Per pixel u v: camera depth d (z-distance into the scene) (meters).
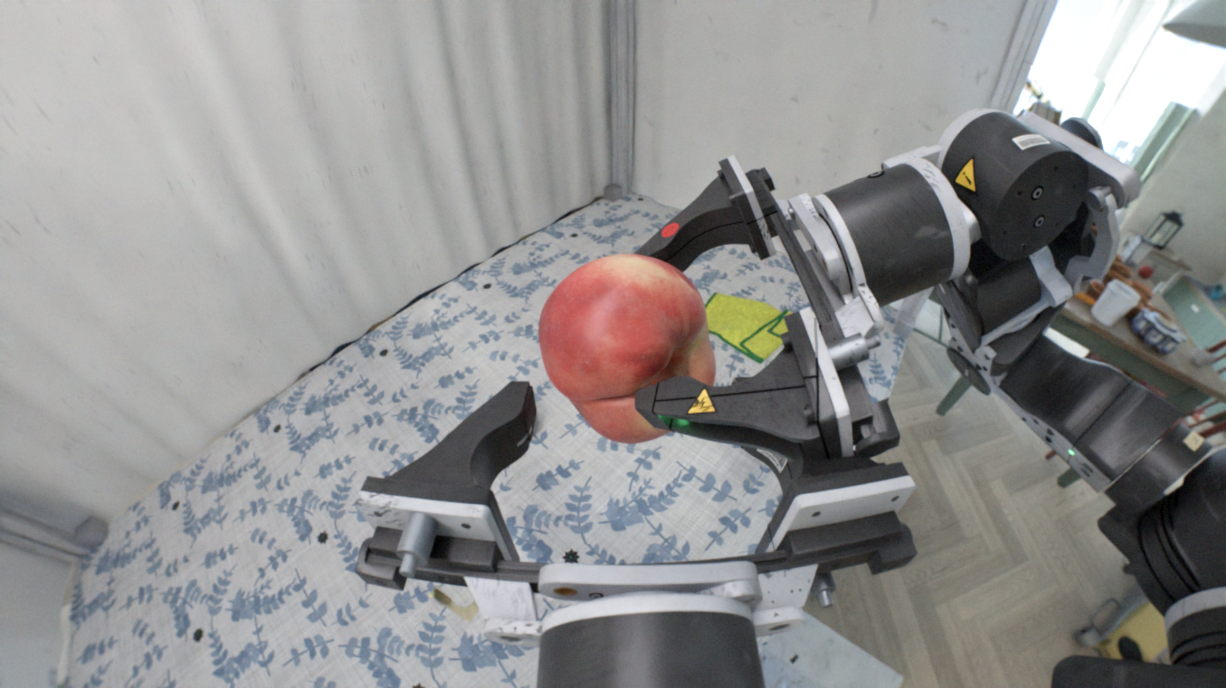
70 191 0.251
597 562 0.442
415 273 0.784
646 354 0.160
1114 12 1.675
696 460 0.542
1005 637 0.766
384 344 0.712
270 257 0.523
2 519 0.236
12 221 0.212
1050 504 1.049
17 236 0.220
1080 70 2.123
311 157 0.504
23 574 0.246
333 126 0.514
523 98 0.756
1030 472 1.170
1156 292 0.901
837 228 0.137
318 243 0.583
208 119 0.359
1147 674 0.075
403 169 0.645
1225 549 0.076
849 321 0.136
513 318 0.757
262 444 0.536
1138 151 1.651
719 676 0.060
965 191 0.131
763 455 0.151
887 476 0.101
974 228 0.131
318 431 0.565
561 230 0.983
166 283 0.390
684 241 0.219
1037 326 0.179
